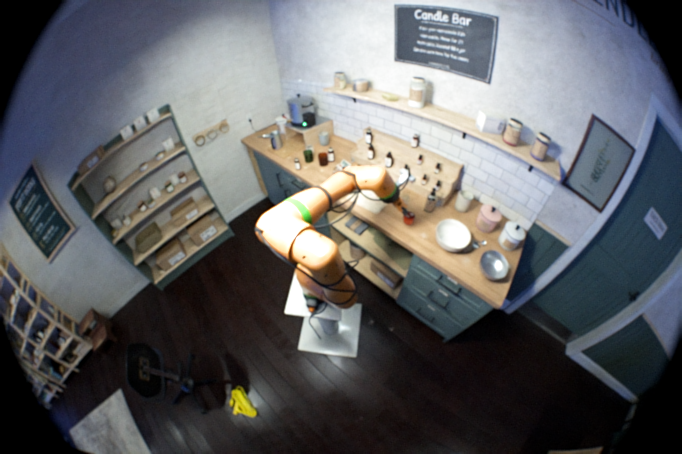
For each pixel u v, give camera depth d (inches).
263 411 47.40
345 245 83.90
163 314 67.63
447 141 50.39
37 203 20.09
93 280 51.13
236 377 54.53
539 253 44.32
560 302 46.73
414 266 49.34
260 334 65.56
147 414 35.86
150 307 69.00
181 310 69.80
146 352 33.14
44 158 19.53
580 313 40.19
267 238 24.96
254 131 88.93
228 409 46.29
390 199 37.68
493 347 55.75
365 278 79.09
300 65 69.64
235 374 55.22
